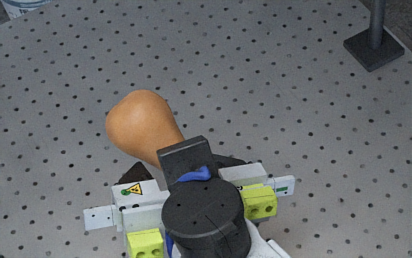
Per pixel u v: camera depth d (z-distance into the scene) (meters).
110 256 0.955
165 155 0.660
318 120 1.042
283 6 1.166
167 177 0.664
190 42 1.147
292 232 0.951
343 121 1.038
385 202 0.963
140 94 0.798
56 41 1.167
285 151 1.019
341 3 1.159
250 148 1.033
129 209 0.723
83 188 1.014
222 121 1.056
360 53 1.086
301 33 1.133
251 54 1.118
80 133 1.065
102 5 1.201
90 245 0.966
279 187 0.783
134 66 1.125
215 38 1.142
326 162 1.004
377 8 1.024
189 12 1.176
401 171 0.986
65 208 0.999
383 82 1.069
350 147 1.014
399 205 0.959
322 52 1.109
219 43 1.136
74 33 1.173
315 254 0.932
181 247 0.610
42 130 1.074
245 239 0.620
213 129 1.052
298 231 0.951
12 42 1.174
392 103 1.047
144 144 0.791
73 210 0.997
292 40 1.127
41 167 1.039
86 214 0.732
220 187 0.619
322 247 0.936
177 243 0.612
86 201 1.003
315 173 0.996
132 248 0.718
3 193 1.021
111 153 1.042
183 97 1.085
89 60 1.139
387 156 1.001
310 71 1.091
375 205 0.962
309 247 0.938
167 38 1.150
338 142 1.020
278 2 1.172
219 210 0.601
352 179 0.986
